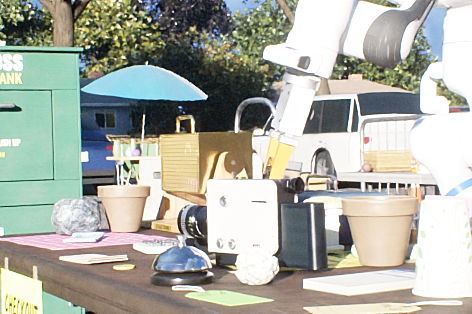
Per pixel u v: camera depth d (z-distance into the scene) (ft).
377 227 5.169
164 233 7.526
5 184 14.348
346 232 6.360
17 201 14.415
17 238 7.429
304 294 4.332
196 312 3.965
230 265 5.419
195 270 4.672
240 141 7.615
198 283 4.672
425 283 4.214
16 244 6.973
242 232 5.237
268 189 5.104
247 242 5.214
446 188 7.255
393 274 4.624
